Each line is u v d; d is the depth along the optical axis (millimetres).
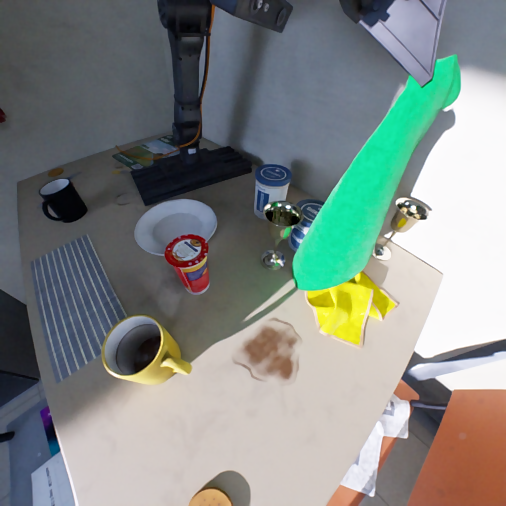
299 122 538
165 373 263
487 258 360
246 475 218
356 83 390
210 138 886
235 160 672
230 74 618
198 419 258
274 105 566
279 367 307
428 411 774
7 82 534
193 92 436
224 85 662
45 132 687
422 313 372
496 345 410
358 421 259
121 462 216
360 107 411
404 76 325
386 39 145
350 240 271
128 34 679
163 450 230
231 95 664
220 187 633
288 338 338
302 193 629
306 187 638
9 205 724
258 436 247
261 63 521
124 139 915
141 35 708
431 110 169
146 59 775
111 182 638
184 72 388
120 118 850
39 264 410
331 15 349
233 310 369
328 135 499
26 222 501
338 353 324
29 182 638
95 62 667
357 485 374
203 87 429
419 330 349
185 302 375
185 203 545
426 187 394
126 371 254
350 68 382
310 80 456
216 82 681
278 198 480
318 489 208
